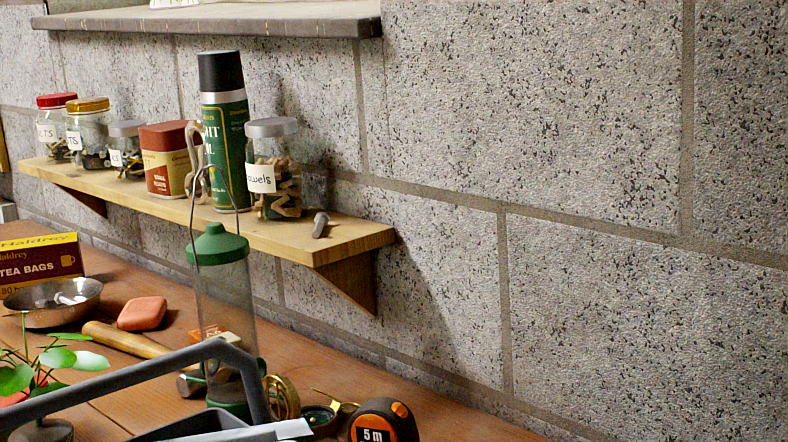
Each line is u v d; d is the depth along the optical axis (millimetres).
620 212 909
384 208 1184
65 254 1651
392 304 1217
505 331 1070
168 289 1626
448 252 1112
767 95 769
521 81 965
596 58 889
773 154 777
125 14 1636
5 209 2226
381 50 1120
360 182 1211
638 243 901
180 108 1525
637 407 948
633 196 893
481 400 1128
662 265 886
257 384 900
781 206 782
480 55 1000
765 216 795
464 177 1061
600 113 900
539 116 958
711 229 837
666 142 852
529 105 965
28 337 1461
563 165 949
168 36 1498
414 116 1101
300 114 1275
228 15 1359
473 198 1060
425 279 1155
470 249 1082
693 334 877
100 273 1742
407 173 1134
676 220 863
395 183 1158
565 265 977
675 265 875
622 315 935
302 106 1267
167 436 981
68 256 1653
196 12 1513
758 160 788
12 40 2016
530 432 1061
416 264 1162
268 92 1321
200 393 1223
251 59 1335
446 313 1140
